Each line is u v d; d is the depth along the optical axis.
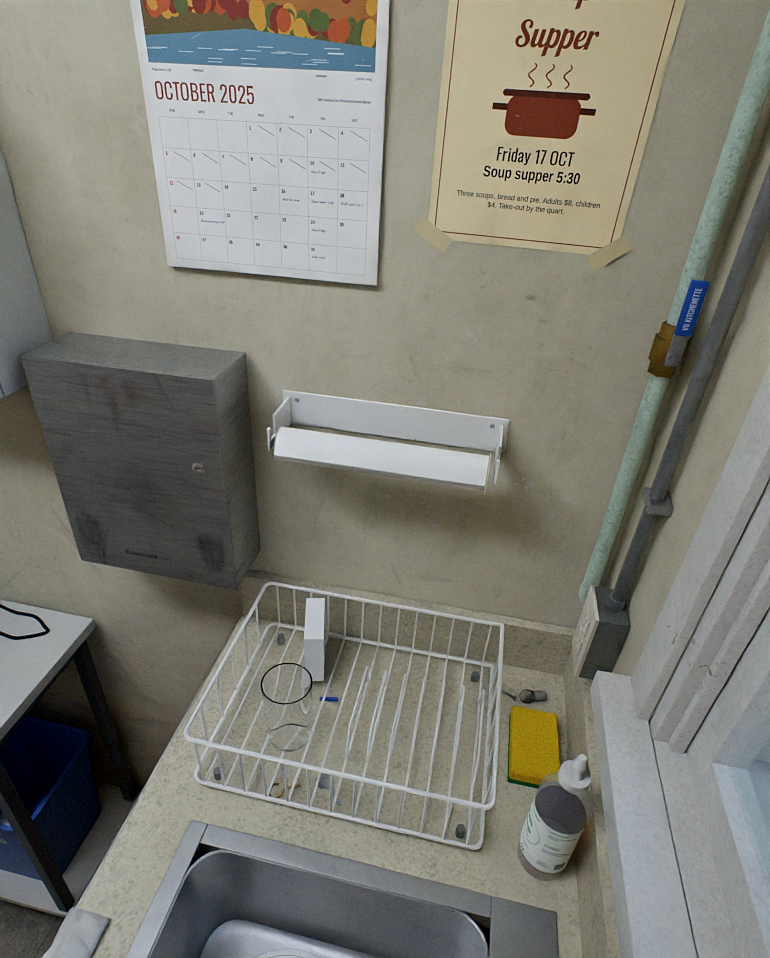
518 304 0.710
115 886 0.706
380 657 1.020
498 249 0.681
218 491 0.830
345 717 0.916
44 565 1.170
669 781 0.573
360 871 0.727
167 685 1.305
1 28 0.668
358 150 0.651
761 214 0.503
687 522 0.614
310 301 0.763
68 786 1.321
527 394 0.768
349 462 0.764
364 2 0.580
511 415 0.789
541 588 0.935
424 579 0.977
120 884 0.707
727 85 0.560
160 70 0.650
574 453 0.799
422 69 0.604
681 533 0.626
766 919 0.438
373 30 0.590
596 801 0.717
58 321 0.860
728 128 0.577
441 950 0.748
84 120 0.702
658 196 0.620
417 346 0.765
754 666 0.495
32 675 1.085
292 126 0.652
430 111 0.622
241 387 0.827
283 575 1.041
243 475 0.886
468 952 0.710
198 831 0.759
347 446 0.765
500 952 0.663
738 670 0.520
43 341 0.859
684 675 0.560
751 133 0.545
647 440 0.729
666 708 0.591
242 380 0.826
